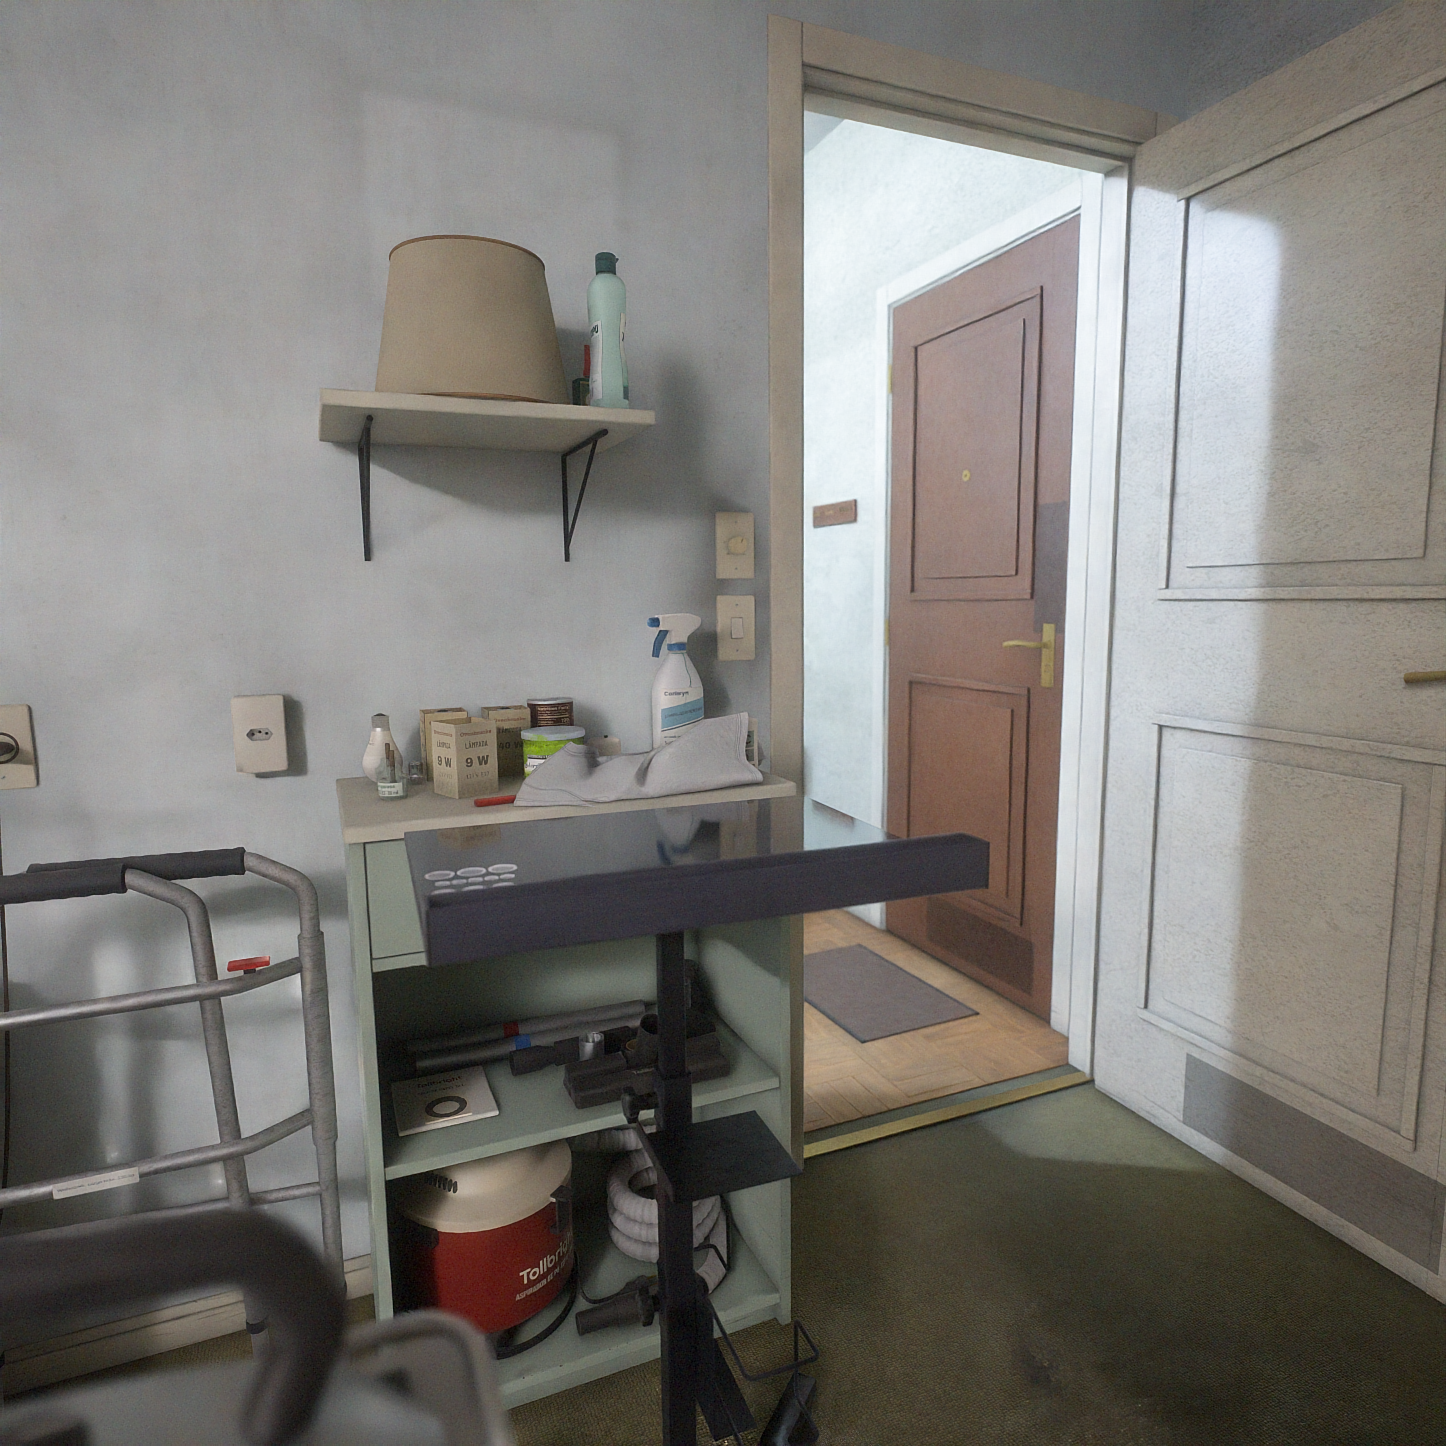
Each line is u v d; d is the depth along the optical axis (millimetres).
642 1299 1024
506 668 1588
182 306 1347
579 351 1574
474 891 753
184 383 1359
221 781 1438
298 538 1441
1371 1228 1652
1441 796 1495
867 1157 1986
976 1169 1939
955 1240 1727
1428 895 1522
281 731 1430
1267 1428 1332
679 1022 995
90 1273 283
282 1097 1527
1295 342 1670
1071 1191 1864
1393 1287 1598
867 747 3357
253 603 1427
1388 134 1509
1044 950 2586
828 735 3609
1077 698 2399
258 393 1397
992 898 2775
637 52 1554
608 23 1531
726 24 1606
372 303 1443
